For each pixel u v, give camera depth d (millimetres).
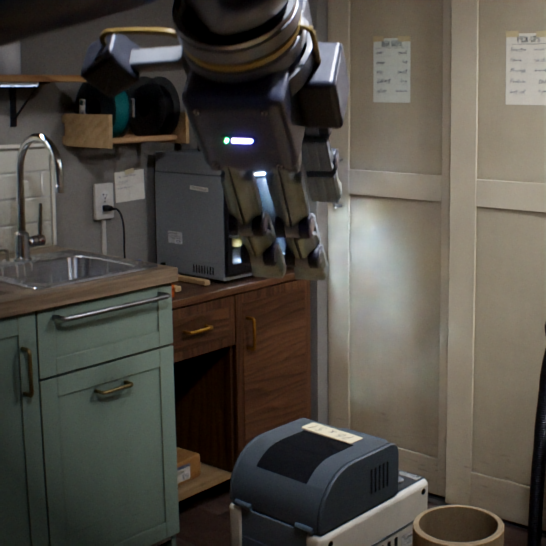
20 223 2607
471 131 2923
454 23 2930
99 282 2352
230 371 3030
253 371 3088
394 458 944
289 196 522
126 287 2419
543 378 2022
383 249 3211
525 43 2798
